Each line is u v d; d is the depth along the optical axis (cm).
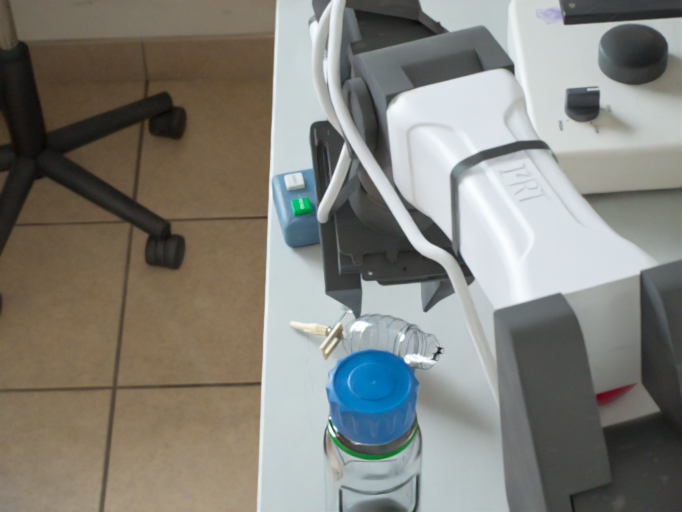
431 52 94.2
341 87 103.9
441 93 91.1
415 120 89.7
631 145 138.1
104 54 286.4
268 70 288.6
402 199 103.4
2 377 251.0
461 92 90.9
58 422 245.5
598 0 132.8
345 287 111.9
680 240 138.3
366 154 93.5
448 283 113.0
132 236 268.0
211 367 250.7
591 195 141.8
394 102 91.3
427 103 90.4
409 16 100.0
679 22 147.2
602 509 76.9
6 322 257.6
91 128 269.0
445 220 89.6
